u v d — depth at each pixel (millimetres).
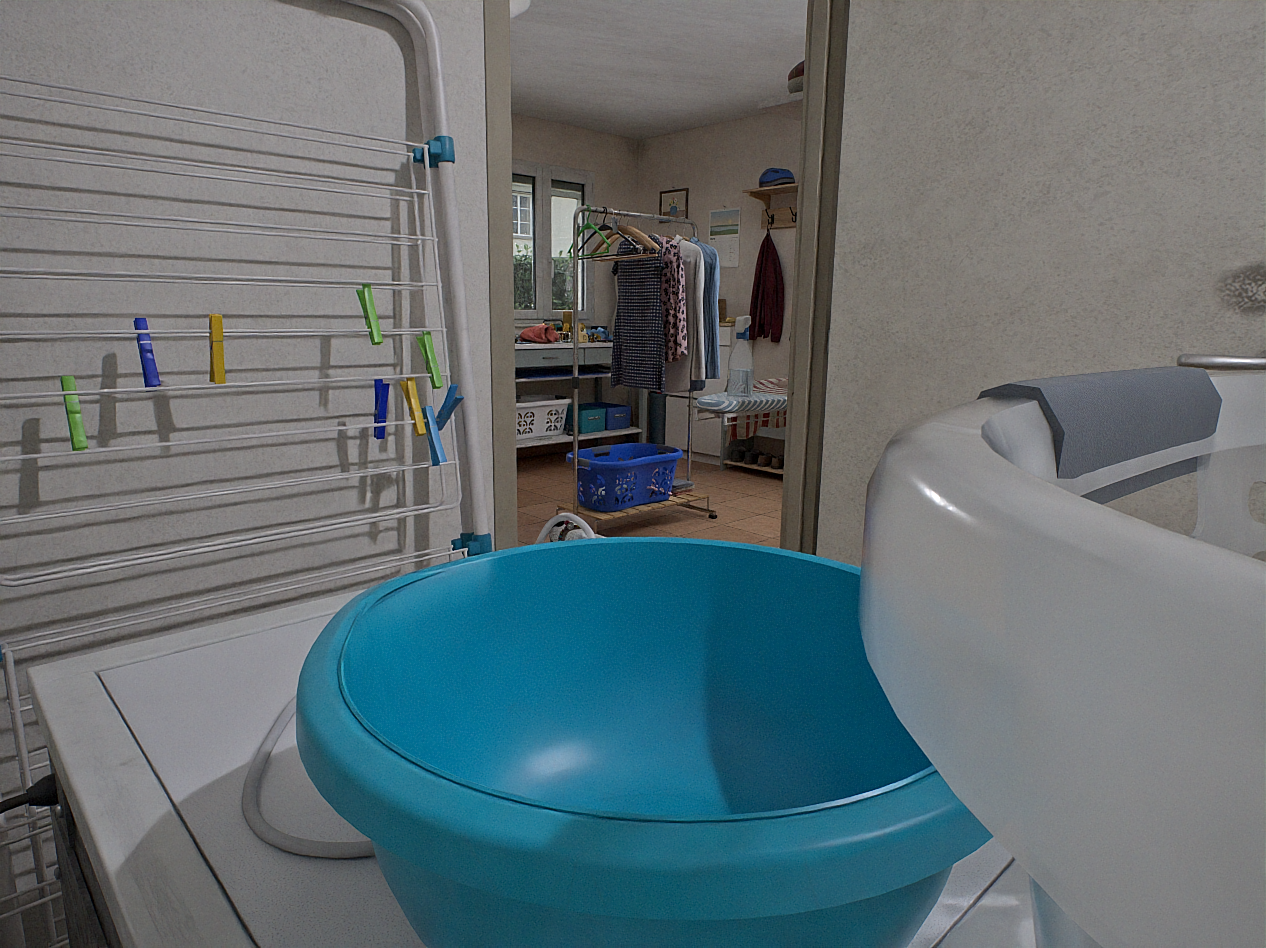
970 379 1503
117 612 905
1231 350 1197
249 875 365
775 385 2523
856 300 1666
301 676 291
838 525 1766
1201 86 1186
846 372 1705
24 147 788
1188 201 1215
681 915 197
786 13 3613
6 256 791
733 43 4028
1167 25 1209
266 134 936
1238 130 1160
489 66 1116
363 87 1005
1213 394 271
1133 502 1320
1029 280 1402
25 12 773
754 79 4647
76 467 858
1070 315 1359
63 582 865
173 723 497
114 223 811
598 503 3888
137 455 895
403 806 217
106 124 830
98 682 544
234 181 921
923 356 1568
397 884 265
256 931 333
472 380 1050
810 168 1734
